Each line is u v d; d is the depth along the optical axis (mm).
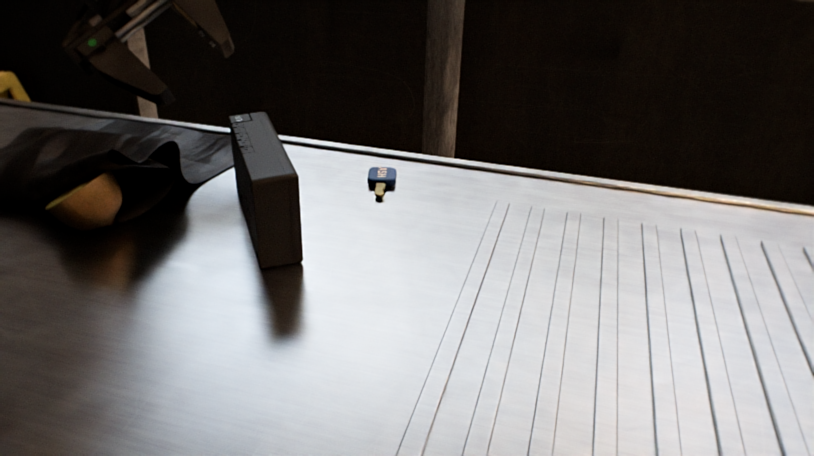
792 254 488
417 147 1922
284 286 431
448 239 494
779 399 343
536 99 1755
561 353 372
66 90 2265
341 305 413
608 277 446
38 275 434
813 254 483
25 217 507
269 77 1957
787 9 1493
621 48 1634
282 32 1878
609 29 1622
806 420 334
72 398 333
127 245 473
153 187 525
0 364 355
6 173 509
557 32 1661
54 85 2270
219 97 2040
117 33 605
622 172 1779
